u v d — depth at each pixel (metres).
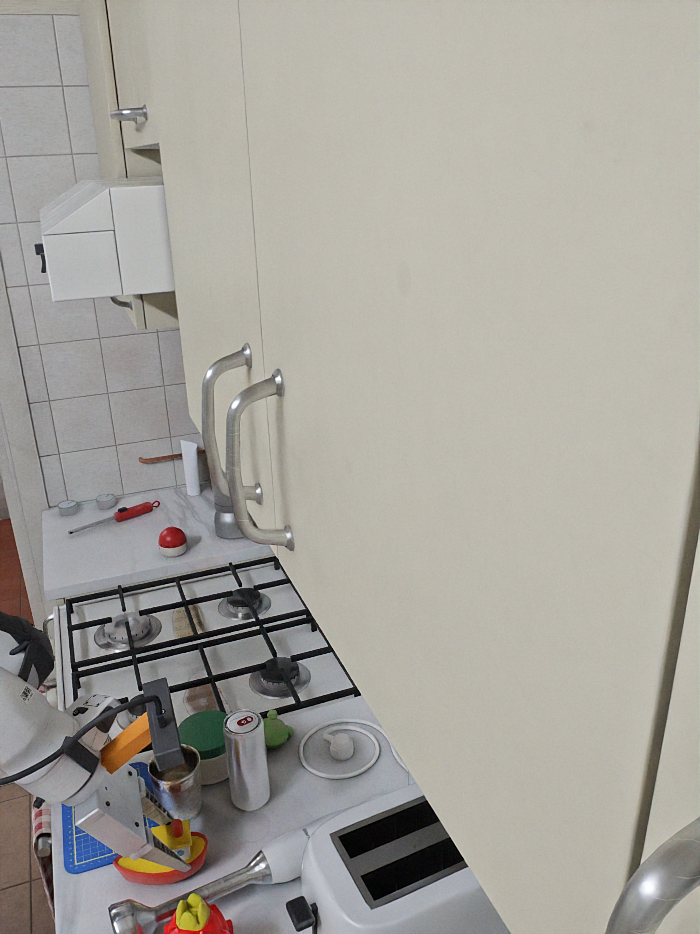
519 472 0.269
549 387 0.244
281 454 0.589
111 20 1.320
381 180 0.337
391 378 0.363
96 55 1.466
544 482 0.255
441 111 0.278
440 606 0.353
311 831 0.995
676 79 0.175
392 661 0.428
